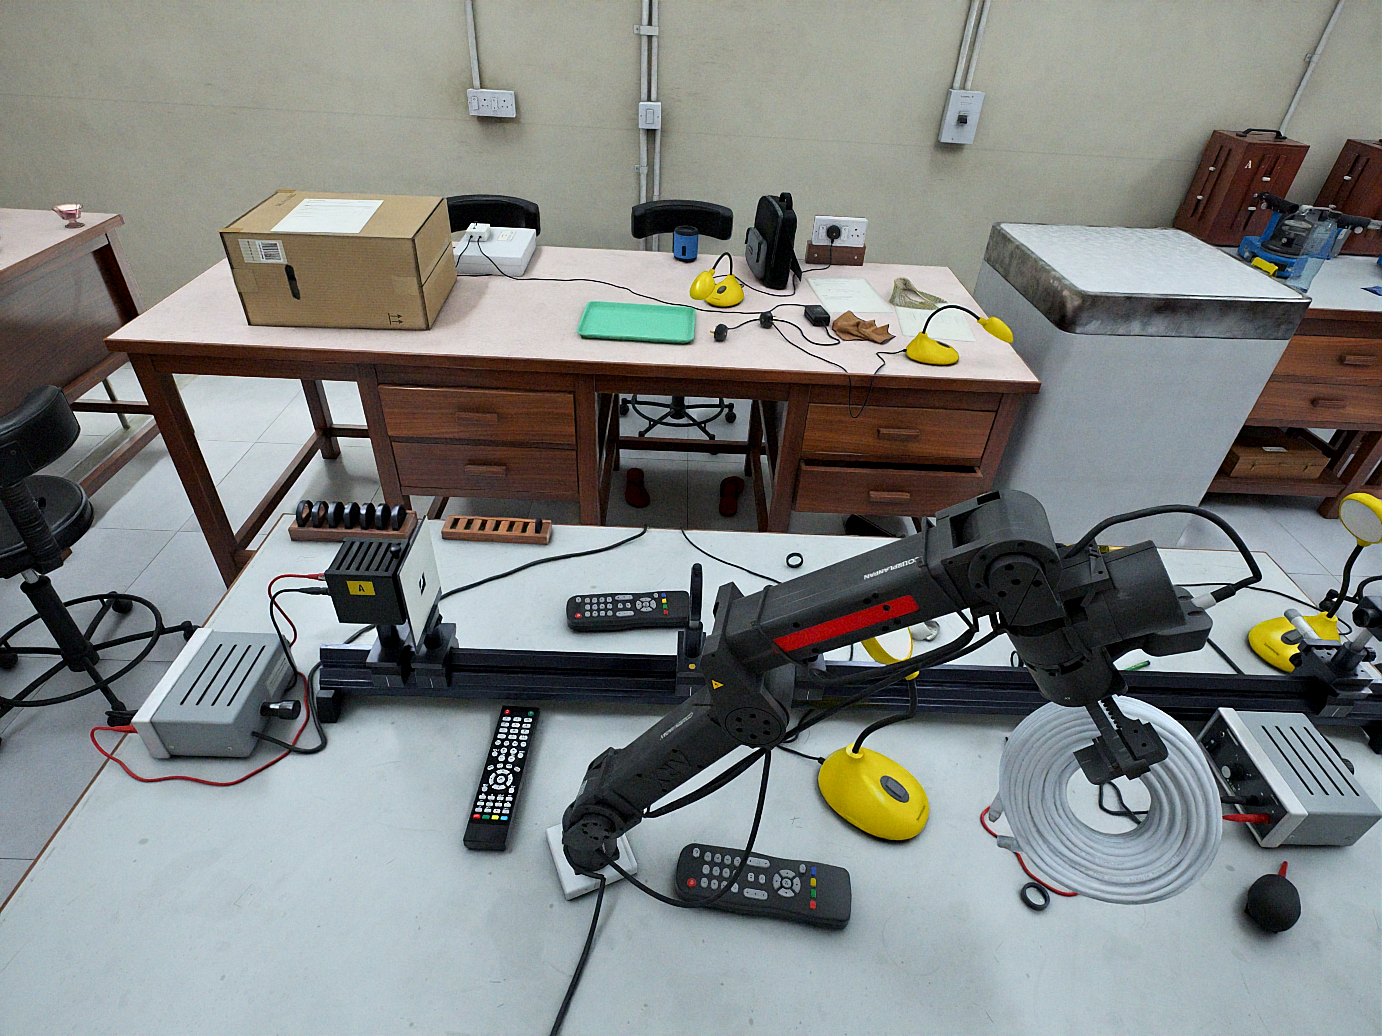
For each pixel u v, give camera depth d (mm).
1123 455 2556
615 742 1033
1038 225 2756
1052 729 673
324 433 3010
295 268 1934
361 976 787
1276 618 1258
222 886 853
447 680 1024
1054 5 2832
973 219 3294
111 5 2823
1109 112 3047
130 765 967
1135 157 3147
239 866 872
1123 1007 801
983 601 548
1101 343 2302
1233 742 1009
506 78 2969
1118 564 530
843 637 590
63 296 2540
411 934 823
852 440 2130
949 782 1010
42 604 1962
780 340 2123
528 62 2937
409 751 1005
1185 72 2964
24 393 2403
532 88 2990
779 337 2139
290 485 2756
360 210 2061
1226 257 2561
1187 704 1067
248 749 973
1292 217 3040
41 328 2457
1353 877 932
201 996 765
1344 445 3184
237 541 2442
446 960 804
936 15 2850
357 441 3216
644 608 1203
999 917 870
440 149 3120
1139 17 2856
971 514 553
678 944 829
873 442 2134
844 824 953
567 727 1048
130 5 2823
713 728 685
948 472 2154
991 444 2137
